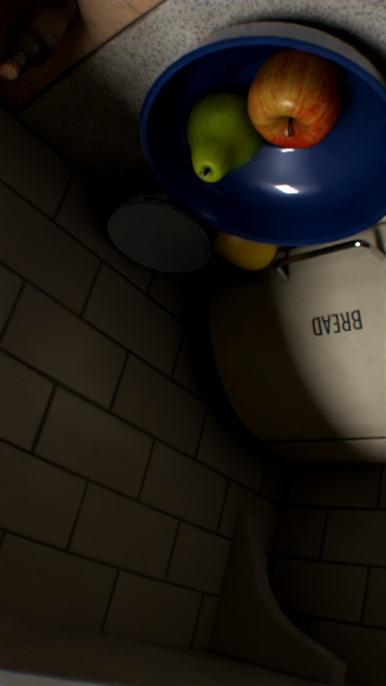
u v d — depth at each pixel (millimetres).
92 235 631
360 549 707
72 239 608
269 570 780
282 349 633
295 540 779
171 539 652
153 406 664
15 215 556
